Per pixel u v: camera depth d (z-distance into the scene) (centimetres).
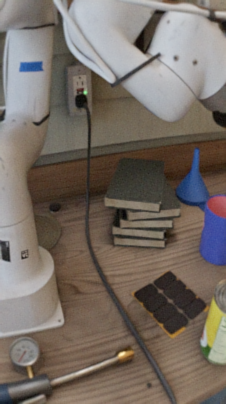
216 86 29.6
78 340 45.4
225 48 27.9
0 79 66.6
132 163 73.3
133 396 36.8
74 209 77.7
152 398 36.3
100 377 39.7
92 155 83.3
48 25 39.4
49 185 79.3
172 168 90.0
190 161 91.2
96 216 74.9
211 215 56.2
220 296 38.6
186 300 51.3
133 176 67.6
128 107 80.9
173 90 28.9
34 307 44.8
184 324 46.9
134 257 62.1
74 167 79.6
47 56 43.0
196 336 44.9
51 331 46.7
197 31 26.7
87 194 72.5
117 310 50.6
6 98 48.0
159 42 28.8
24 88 44.2
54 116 75.3
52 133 76.5
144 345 43.3
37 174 76.9
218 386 37.1
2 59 64.1
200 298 51.8
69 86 67.8
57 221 72.5
